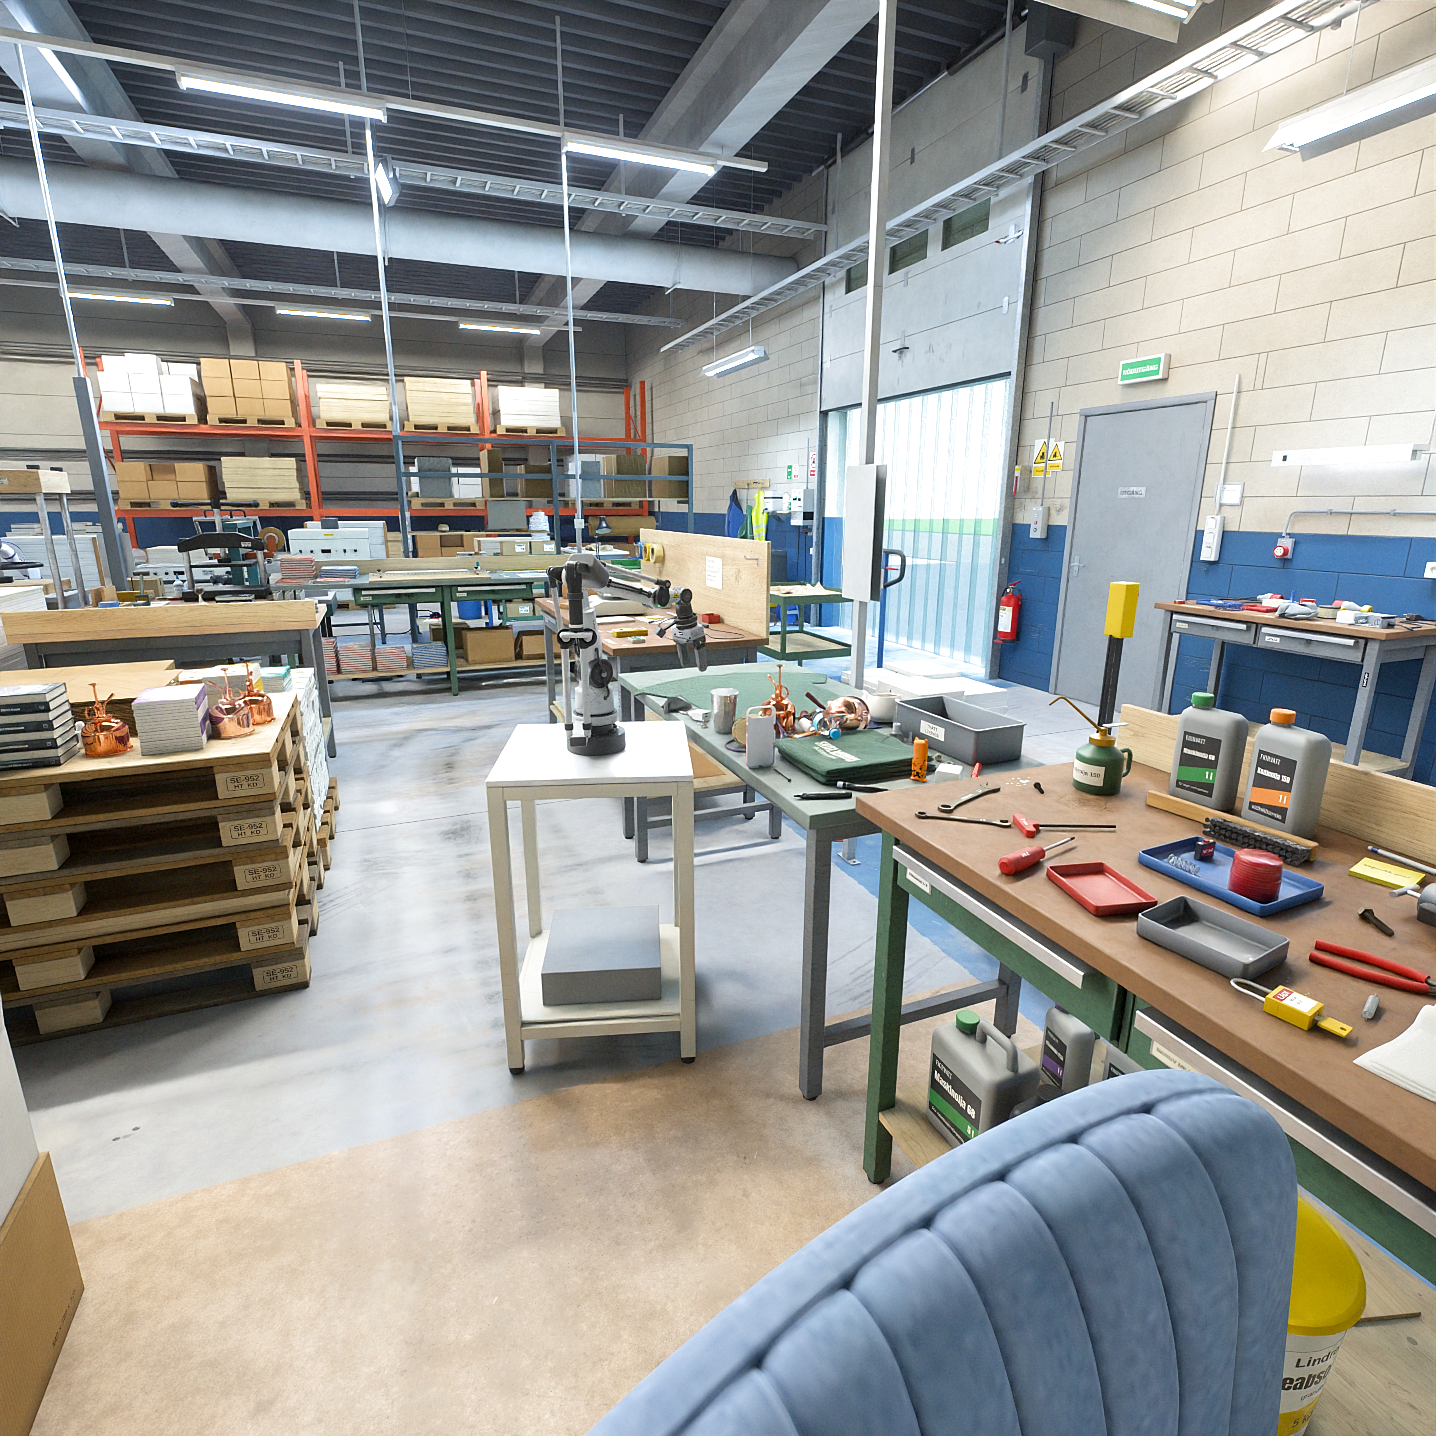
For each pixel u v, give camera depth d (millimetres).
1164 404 5113
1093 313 5560
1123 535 5509
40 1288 1359
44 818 2088
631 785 1912
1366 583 4160
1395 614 4053
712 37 6098
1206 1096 596
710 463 12282
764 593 3484
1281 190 4359
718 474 12032
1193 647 5102
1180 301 4959
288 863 2353
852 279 8131
